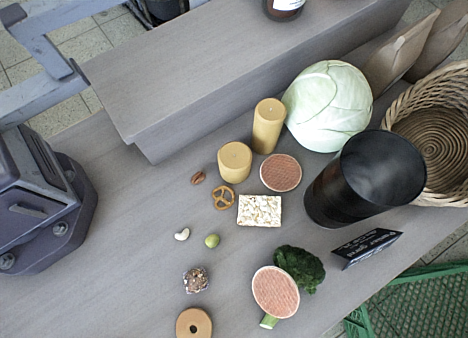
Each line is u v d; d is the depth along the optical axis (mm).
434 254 1199
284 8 454
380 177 420
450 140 549
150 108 429
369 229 497
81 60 1598
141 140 449
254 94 539
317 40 506
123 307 462
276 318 430
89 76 453
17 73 1575
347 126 434
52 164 442
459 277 1166
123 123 421
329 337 1100
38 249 451
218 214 512
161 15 1439
